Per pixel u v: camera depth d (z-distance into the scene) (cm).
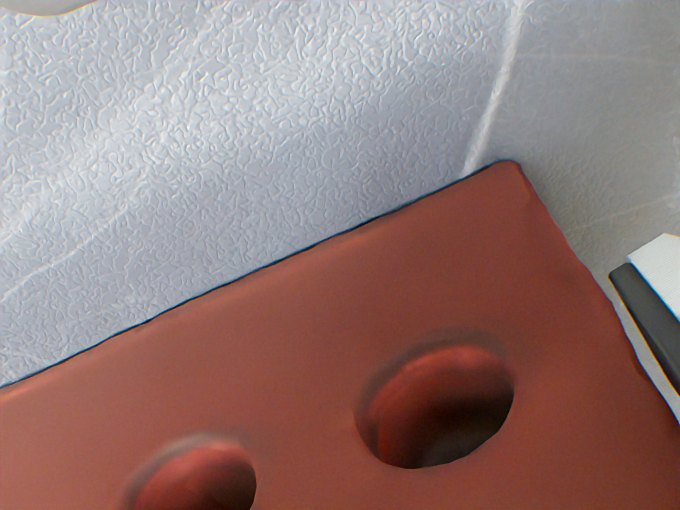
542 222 9.3
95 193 9.9
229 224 10.3
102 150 9.6
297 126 9.6
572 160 10.2
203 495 10.0
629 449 7.5
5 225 10.0
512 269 9.1
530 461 7.8
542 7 9.1
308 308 9.9
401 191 10.2
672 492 7.1
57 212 10.0
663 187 10.5
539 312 8.7
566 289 8.7
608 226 10.8
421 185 10.2
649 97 9.8
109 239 10.2
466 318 9.0
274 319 10.0
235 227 10.3
